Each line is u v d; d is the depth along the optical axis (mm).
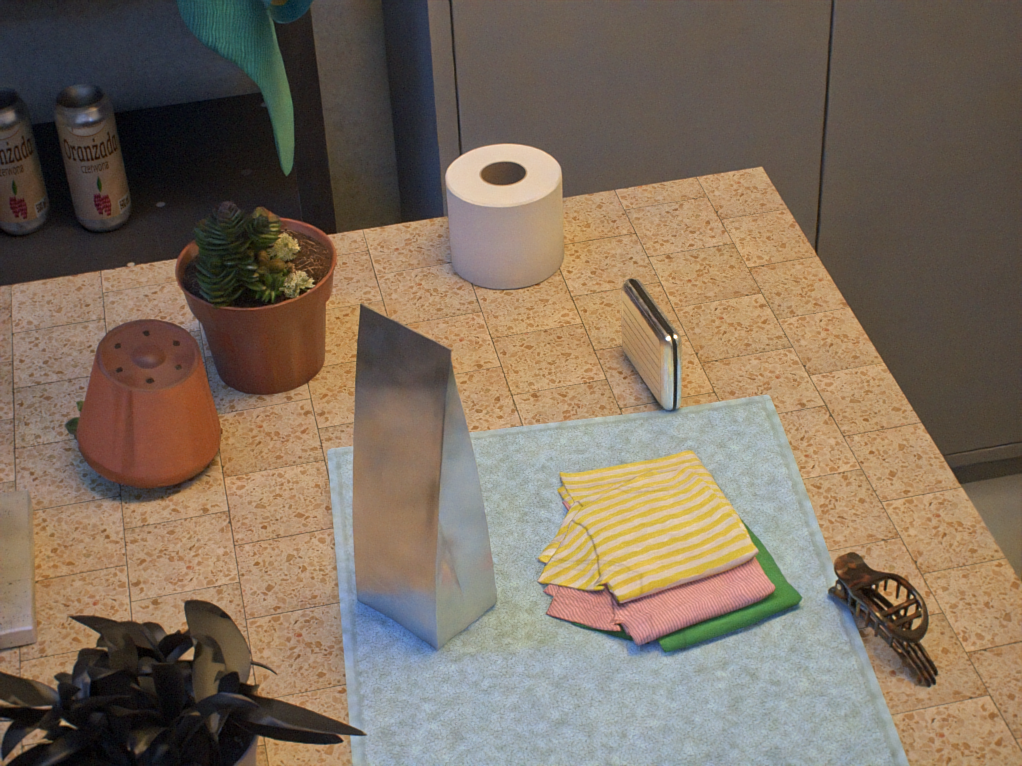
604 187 2182
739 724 1347
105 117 2152
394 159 2612
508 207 1725
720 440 1592
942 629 1417
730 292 1764
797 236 1831
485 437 1609
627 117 2132
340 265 1827
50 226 2253
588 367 1685
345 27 2477
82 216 2222
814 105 2173
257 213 1623
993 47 2176
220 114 2442
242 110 2448
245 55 1421
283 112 1491
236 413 1656
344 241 1859
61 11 2384
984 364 2469
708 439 1594
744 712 1356
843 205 2267
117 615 1467
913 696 1366
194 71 2471
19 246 2222
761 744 1332
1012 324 2437
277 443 1621
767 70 2132
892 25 2130
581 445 1595
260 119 2428
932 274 2360
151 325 1561
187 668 1259
